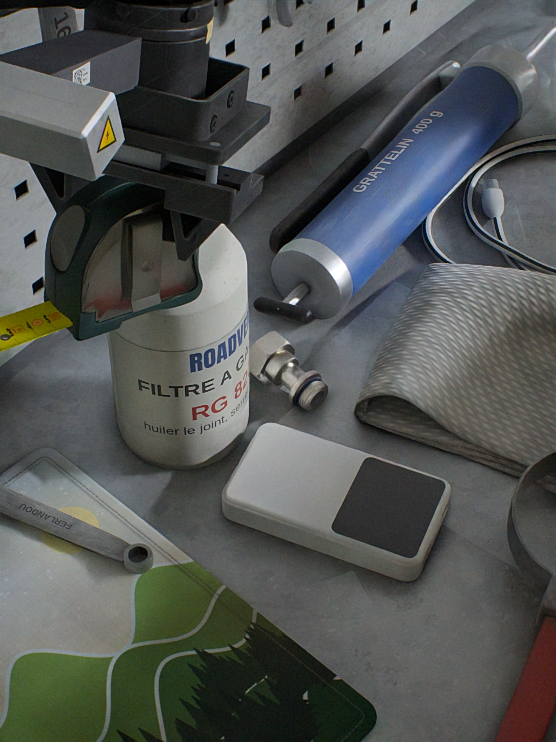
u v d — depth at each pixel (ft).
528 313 2.753
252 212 3.105
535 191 3.168
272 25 2.880
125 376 2.405
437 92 3.372
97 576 2.379
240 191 1.879
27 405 2.675
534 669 2.206
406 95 3.292
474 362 2.691
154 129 1.851
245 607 2.335
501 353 2.723
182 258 2.021
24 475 2.540
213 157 1.828
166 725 2.174
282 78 3.018
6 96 1.556
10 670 2.244
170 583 2.369
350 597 2.359
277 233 2.916
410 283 2.938
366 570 2.400
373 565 2.383
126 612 2.326
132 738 2.158
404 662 2.268
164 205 1.891
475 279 2.801
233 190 1.848
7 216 2.456
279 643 2.285
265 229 3.063
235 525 2.468
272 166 3.182
